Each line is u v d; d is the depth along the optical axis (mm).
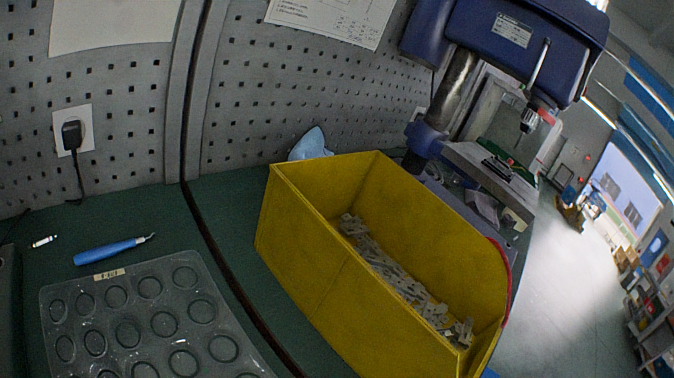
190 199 427
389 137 869
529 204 401
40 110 163
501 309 328
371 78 627
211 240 373
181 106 353
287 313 319
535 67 340
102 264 243
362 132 749
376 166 463
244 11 329
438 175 883
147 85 299
